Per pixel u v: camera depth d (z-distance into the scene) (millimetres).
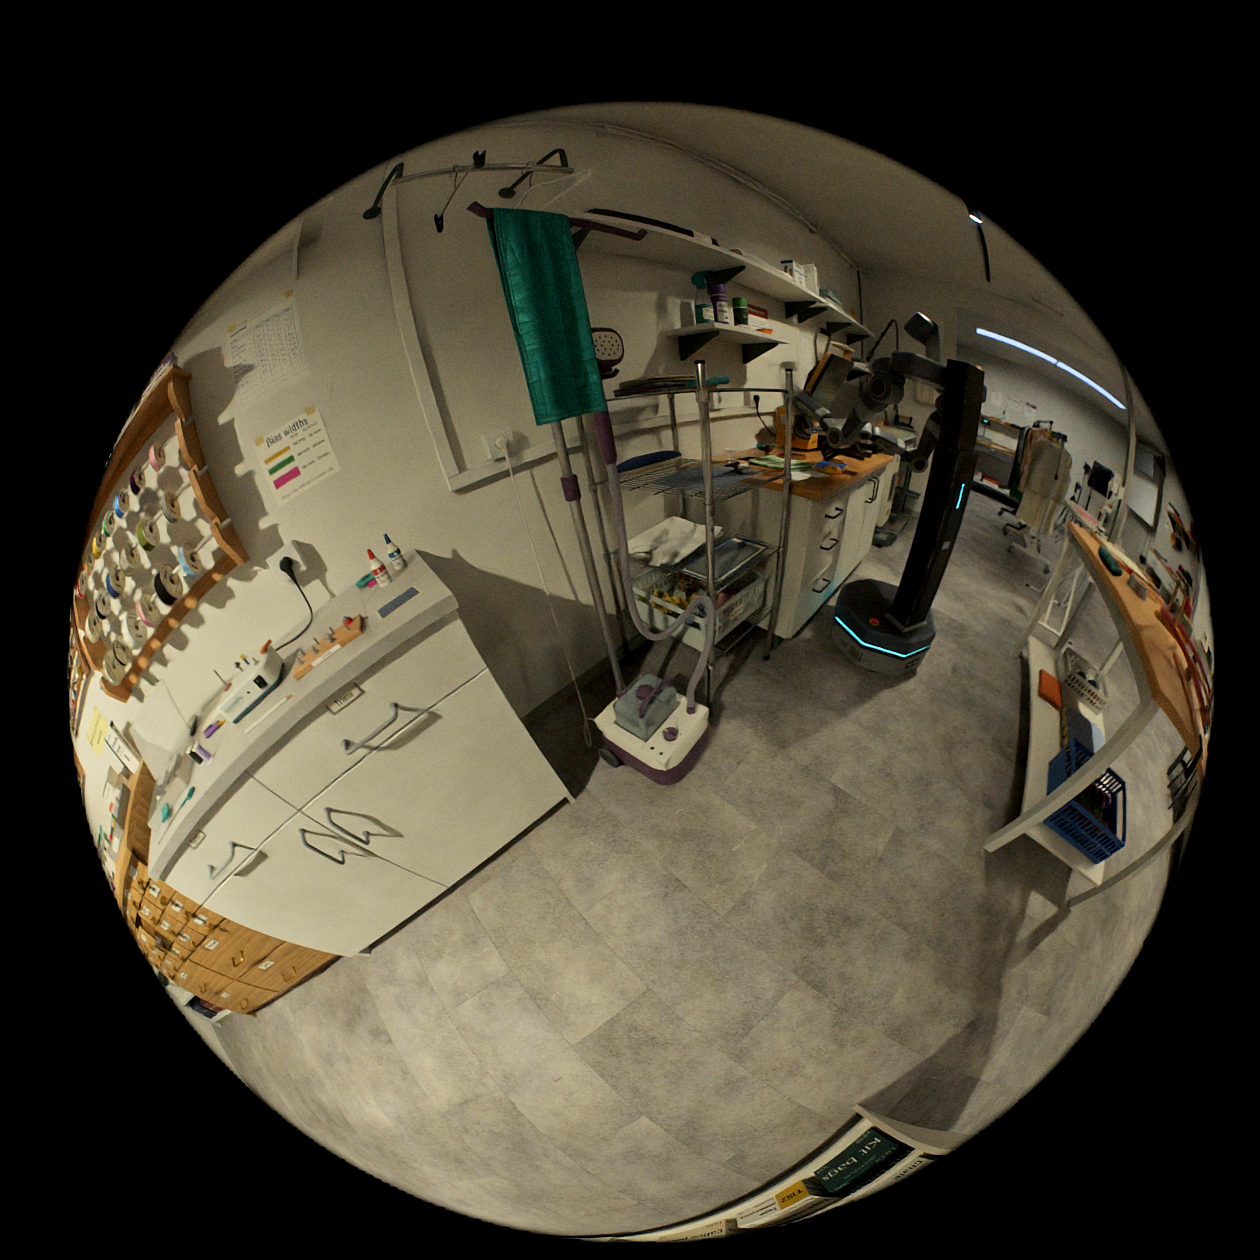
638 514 1333
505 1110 407
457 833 815
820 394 1366
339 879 570
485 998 696
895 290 1265
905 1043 410
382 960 746
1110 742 307
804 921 787
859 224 606
